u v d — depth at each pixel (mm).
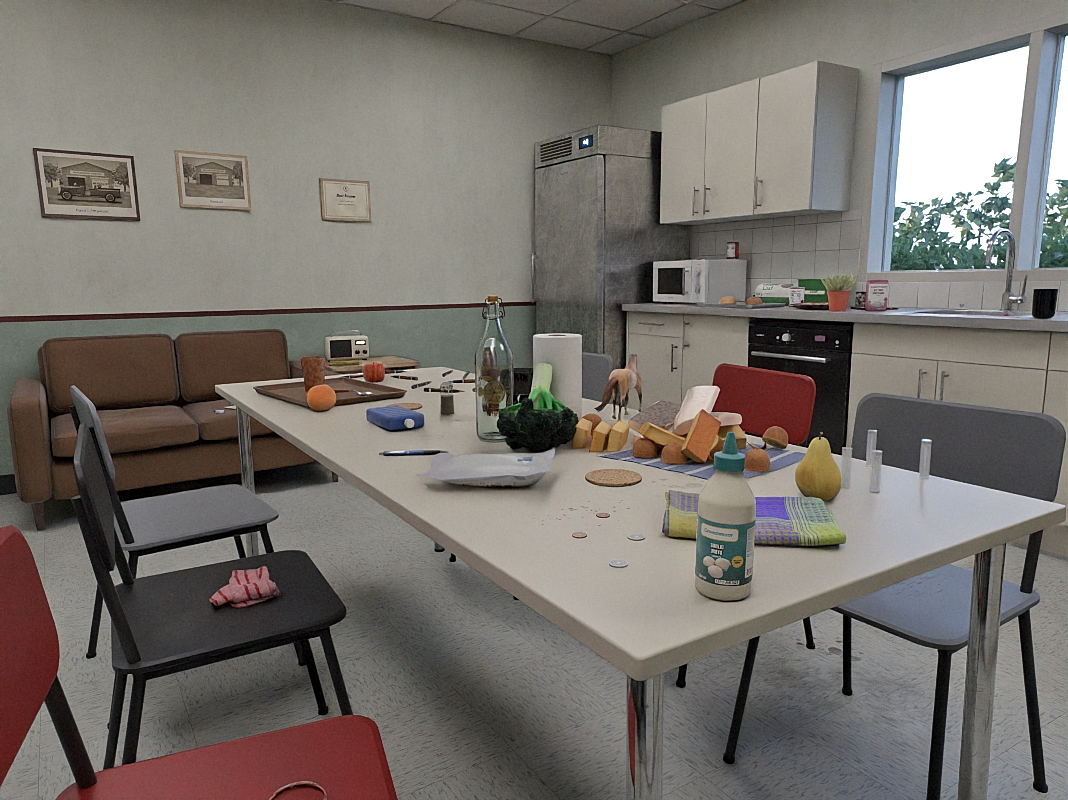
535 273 5449
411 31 4722
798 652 2182
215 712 1918
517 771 1673
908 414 1728
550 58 5286
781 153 3984
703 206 4427
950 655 1348
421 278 4969
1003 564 1173
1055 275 3265
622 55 5468
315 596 1531
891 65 3785
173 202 4127
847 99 3918
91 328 3998
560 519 1097
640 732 798
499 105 5117
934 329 3133
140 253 4074
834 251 4138
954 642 1329
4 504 3720
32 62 3732
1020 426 1546
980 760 1222
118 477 3421
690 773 1663
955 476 1640
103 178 3927
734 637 772
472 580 2707
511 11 4629
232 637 1365
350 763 1010
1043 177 3386
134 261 4064
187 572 1668
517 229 5319
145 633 1388
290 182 4442
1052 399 2796
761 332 3870
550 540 1013
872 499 1185
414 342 5001
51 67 3773
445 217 5006
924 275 3735
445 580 2710
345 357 4604
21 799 1627
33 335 3868
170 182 4108
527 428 1454
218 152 4216
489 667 2109
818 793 1602
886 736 1795
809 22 4155
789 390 2154
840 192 3989
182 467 3559
